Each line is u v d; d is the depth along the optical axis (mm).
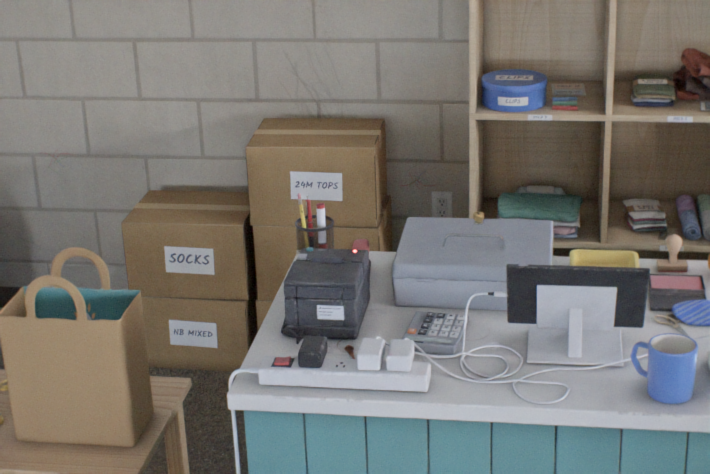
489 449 2239
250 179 3968
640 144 4094
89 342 2636
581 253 2700
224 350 4208
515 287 2323
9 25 4297
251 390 2257
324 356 2273
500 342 2391
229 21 4175
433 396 2215
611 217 4039
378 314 2520
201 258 4098
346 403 2218
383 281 2663
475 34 3667
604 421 2155
